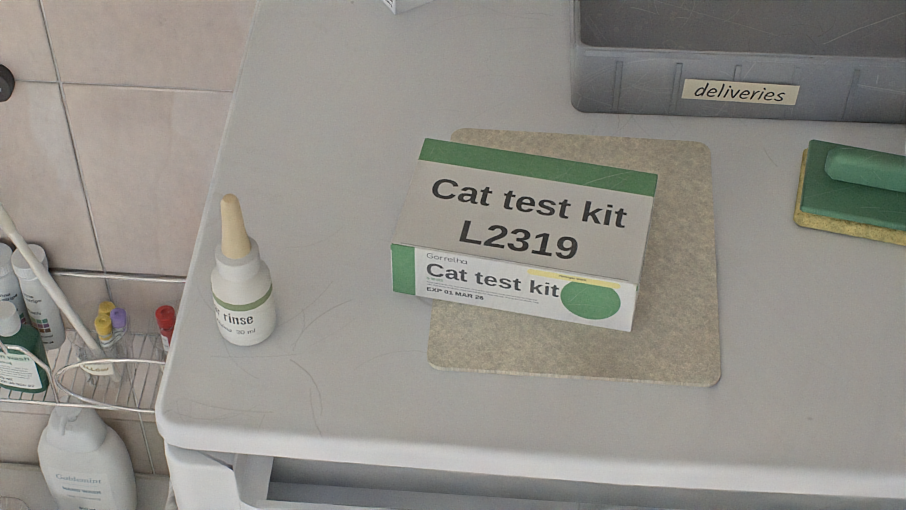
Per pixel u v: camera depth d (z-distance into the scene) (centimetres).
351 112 98.1
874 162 89.9
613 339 85.6
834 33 103.0
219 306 83.6
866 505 88.1
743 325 86.8
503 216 86.2
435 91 99.4
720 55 93.7
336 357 85.2
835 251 90.5
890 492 80.9
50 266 154.2
